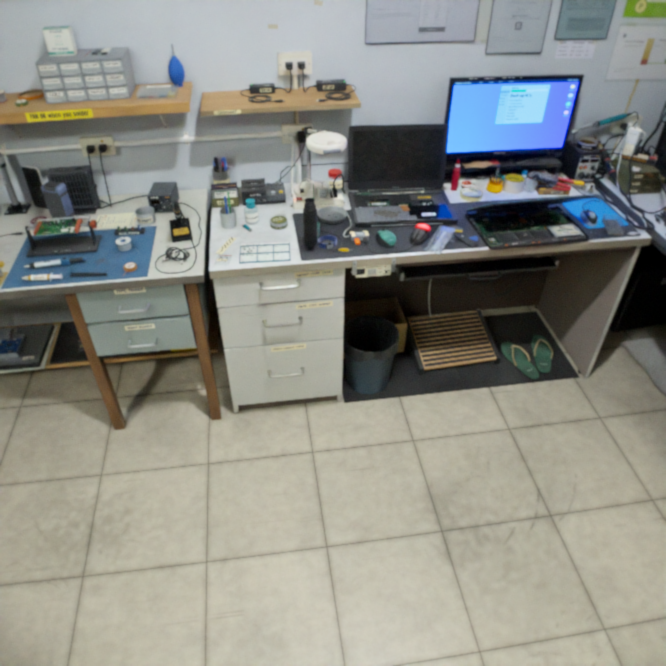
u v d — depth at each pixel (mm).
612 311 2257
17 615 1720
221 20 1913
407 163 2183
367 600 1769
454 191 2279
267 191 2187
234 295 1944
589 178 2329
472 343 2596
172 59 1915
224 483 2099
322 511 2011
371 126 2097
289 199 2222
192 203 2198
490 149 2255
